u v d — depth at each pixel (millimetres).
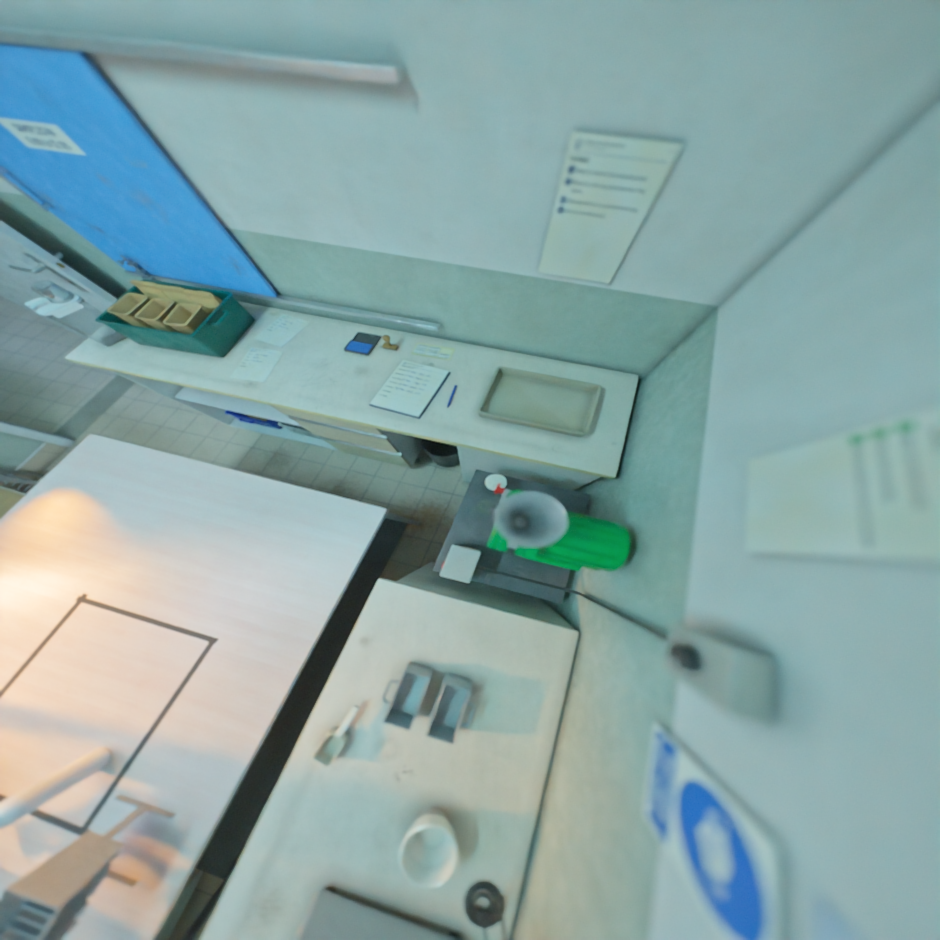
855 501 327
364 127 610
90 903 667
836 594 319
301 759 731
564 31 443
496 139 579
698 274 734
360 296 1093
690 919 335
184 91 623
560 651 821
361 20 478
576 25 435
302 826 685
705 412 675
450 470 1926
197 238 974
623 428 1044
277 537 984
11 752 769
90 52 597
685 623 501
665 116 500
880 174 467
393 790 709
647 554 682
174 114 668
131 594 916
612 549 689
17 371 2237
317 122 620
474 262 848
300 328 1227
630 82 474
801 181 536
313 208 806
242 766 758
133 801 729
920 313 343
